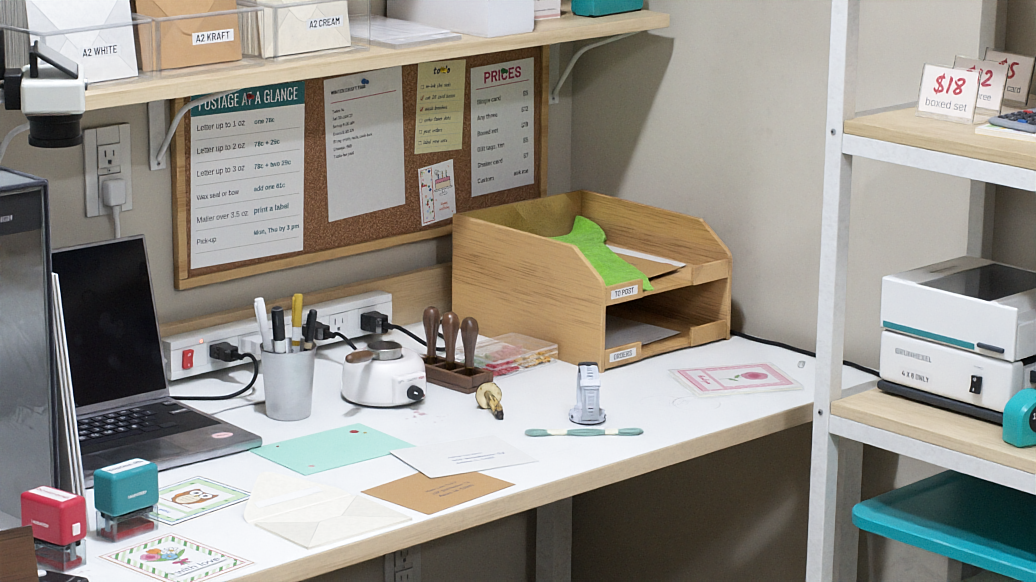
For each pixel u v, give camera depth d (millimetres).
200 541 2772
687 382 3351
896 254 3408
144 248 3212
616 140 3758
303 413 3191
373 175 3552
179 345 3308
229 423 3124
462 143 3660
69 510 2661
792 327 3567
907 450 3021
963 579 3377
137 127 3269
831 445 3117
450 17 3412
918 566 3474
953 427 3003
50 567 2691
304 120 3447
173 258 3349
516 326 3518
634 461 3075
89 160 3220
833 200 3035
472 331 3304
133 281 3200
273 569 2703
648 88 3692
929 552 3455
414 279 3617
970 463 2955
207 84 3052
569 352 3446
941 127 2968
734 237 3618
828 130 3022
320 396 3291
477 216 3605
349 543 2774
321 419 3197
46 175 3187
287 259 3468
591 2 3541
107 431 3083
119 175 3254
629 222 3675
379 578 3731
